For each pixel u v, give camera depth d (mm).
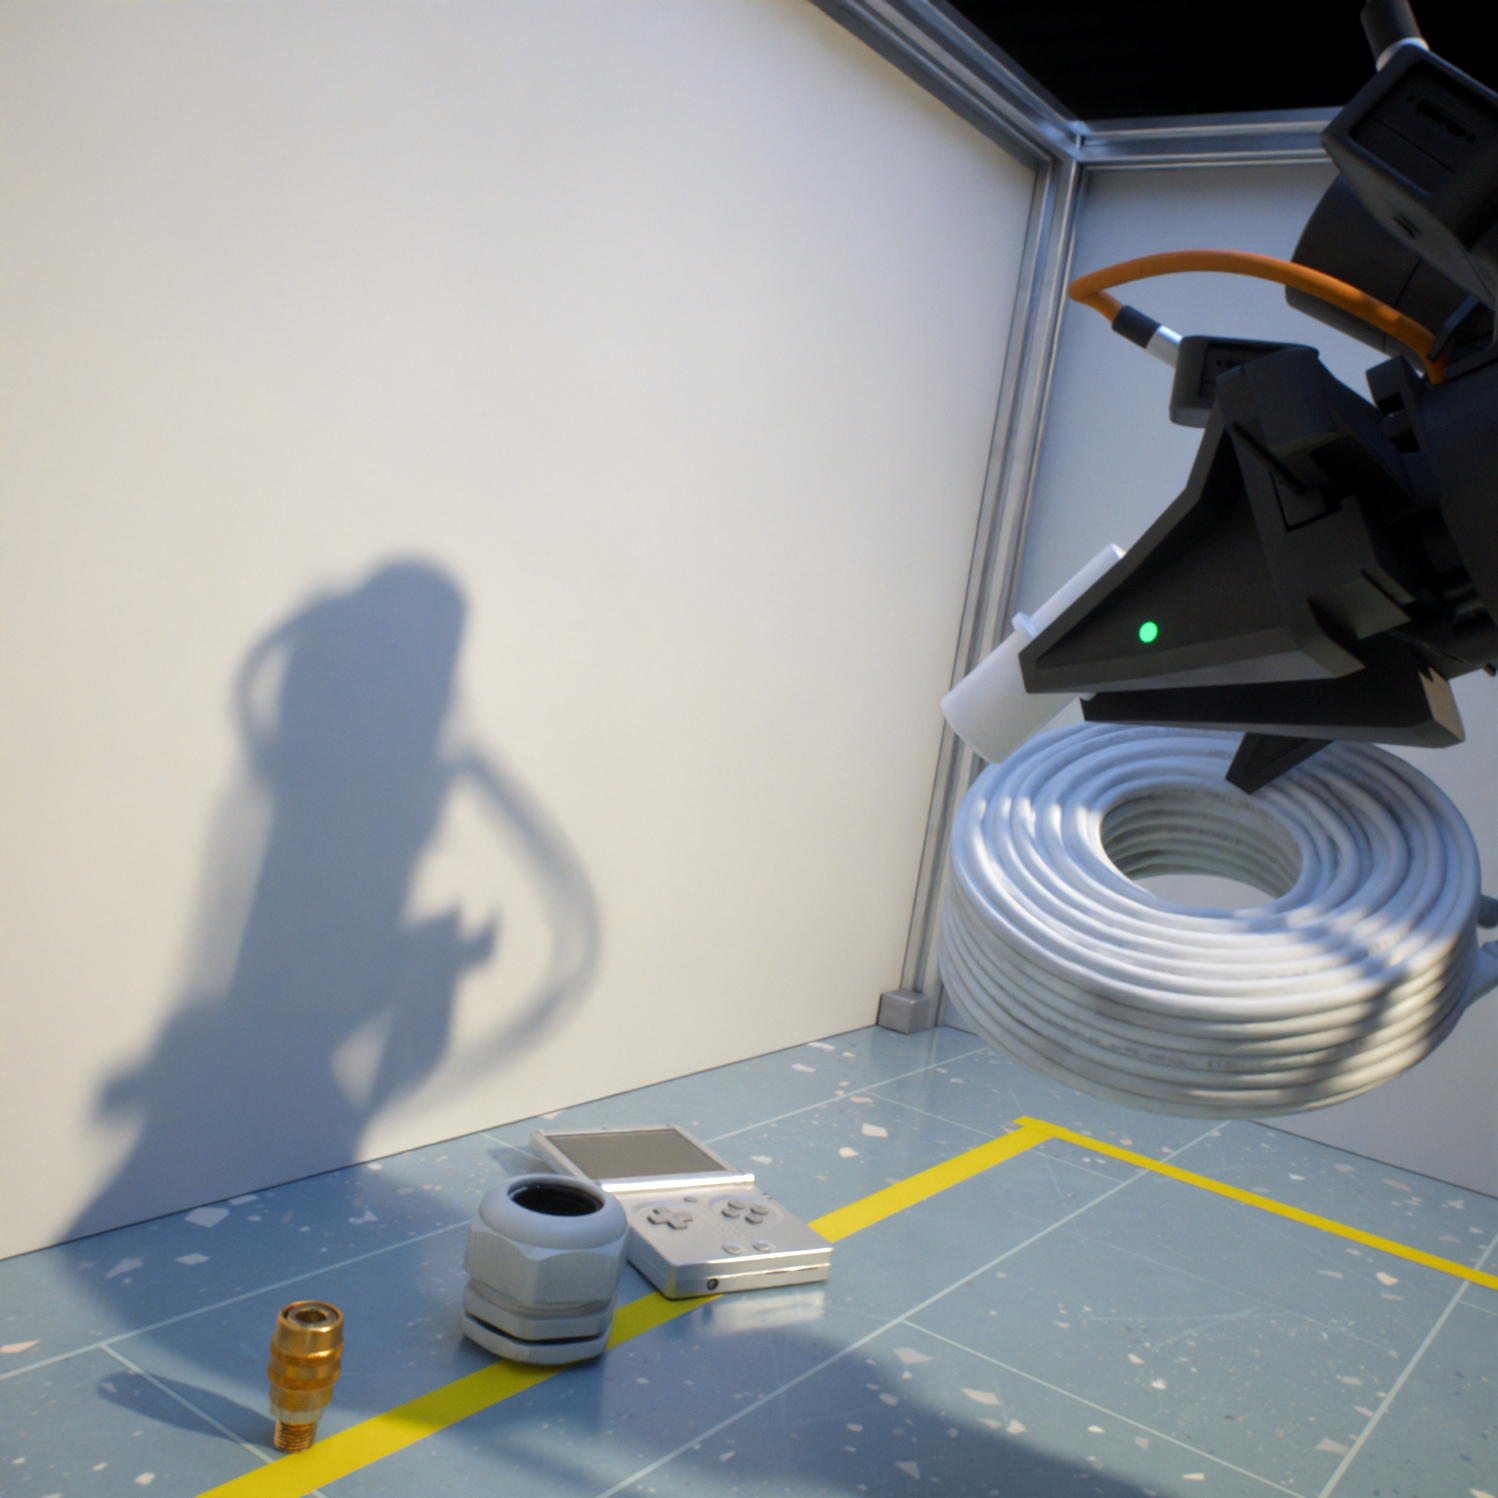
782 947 1053
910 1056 1112
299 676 680
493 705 783
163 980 652
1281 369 260
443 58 682
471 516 746
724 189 855
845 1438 578
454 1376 580
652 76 792
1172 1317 731
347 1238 682
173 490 613
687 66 812
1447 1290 819
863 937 1144
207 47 590
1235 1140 1029
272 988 700
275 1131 717
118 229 574
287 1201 710
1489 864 993
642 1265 687
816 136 915
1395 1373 707
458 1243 694
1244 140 1055
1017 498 1151
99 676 602
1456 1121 1003
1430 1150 1012
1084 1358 675
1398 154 324
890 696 1110
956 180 1054
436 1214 721
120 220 574
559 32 734
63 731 594
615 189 785
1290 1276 805
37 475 567
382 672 719
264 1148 714
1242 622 322
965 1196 849
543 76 731
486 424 743
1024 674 362
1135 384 1130
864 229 974
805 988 1089
